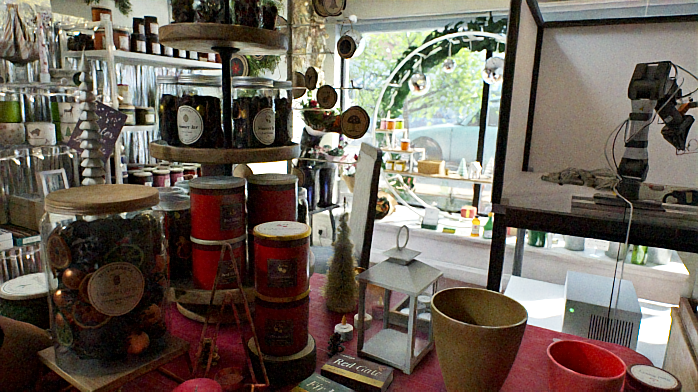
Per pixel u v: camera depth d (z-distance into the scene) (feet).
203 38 2.680
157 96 8.541
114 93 6.439
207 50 3.255
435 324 2.303
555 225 5.095
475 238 10.195
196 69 8.905
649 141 7.603
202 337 2.237
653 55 7.385
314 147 10.727
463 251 10.440
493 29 10.397
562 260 9.396
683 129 5.529
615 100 7.726
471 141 25.832
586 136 8.012
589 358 2.378
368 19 12.717
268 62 10.693
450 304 2.551
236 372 2.357
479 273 10.294
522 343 2.985
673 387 1.853
